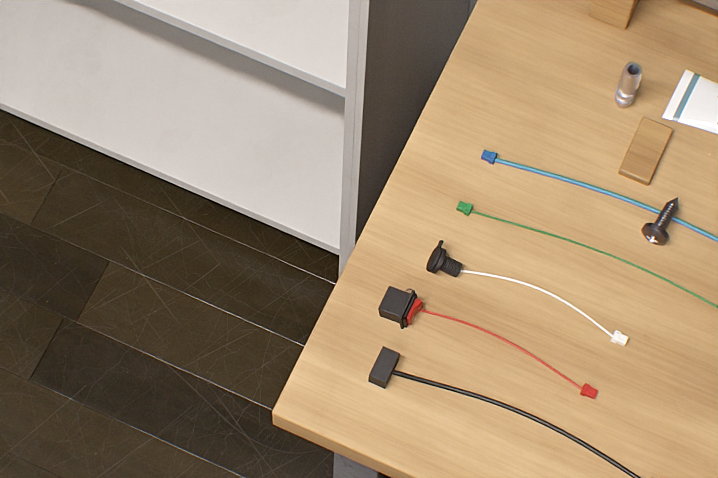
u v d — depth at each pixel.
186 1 1.777
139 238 2.160
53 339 2.110
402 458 1.277
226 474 2.054
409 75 1.914
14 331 2.113
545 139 1.372
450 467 1.275
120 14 2.172
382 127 1.887
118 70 2.144
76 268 2.144
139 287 2.137
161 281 2.140
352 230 2.001
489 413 1.291
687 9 1.417
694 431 1.289
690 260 1.338
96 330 2.116
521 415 1.291
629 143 1.372
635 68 1.346
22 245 2.153
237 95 2.135
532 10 1.414
